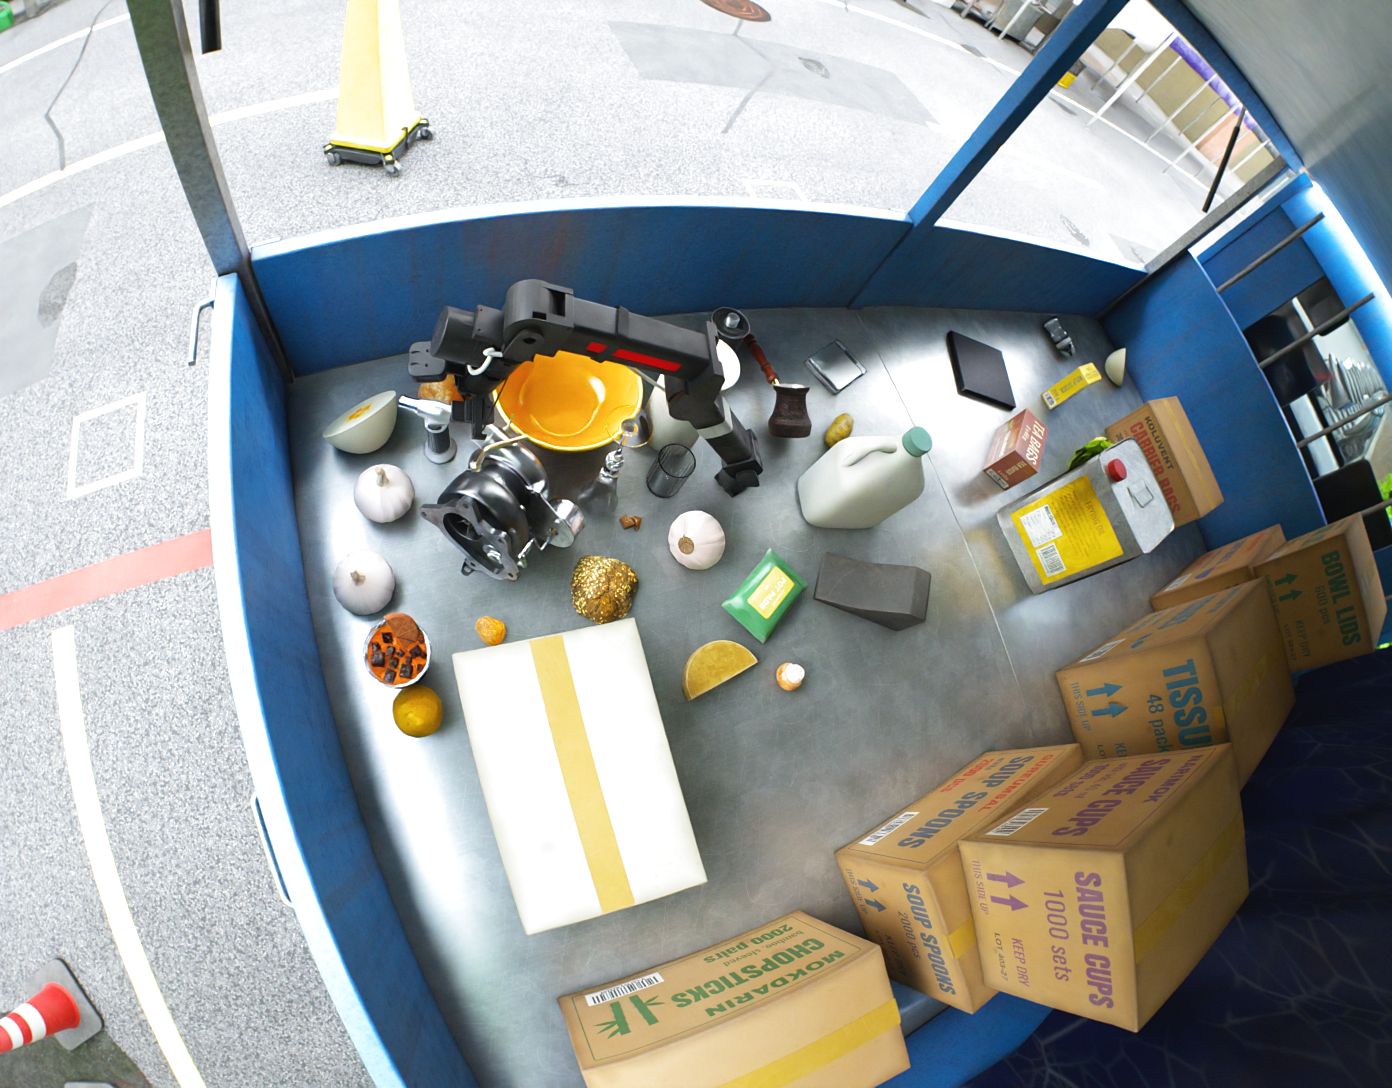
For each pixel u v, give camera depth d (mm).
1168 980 482
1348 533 924
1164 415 1500
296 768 570
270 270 693
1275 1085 306
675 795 820
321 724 730
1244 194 1161
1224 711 859
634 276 1064
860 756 1060
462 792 846
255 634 562
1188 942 508
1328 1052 281
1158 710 1008
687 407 794
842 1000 661
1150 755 768
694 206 927
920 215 1105
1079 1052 612
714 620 1056
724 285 1182
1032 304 1664
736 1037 610
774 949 798
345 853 631
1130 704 1076
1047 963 601
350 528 910
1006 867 684
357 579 798
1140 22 4187
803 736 1040
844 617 1137
